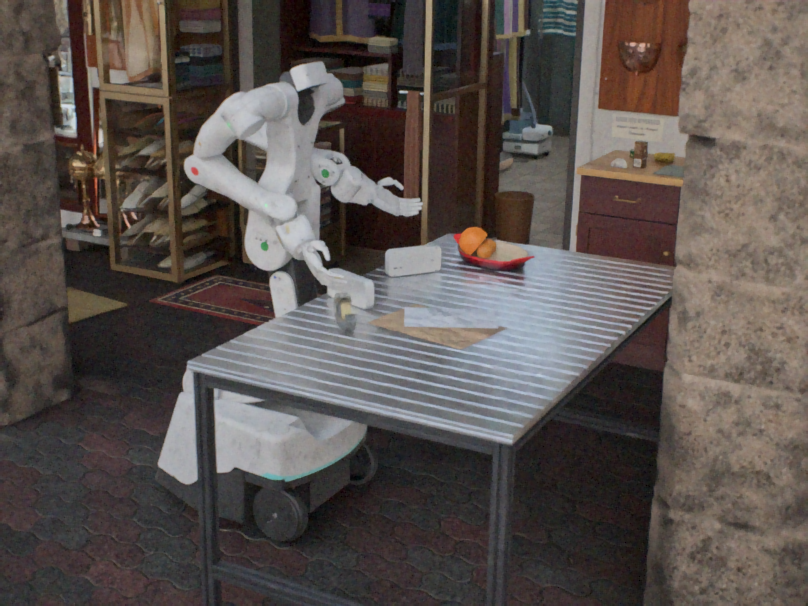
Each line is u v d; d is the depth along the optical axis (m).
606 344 3.106
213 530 3.080
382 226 6.896
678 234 2.952
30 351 4.506
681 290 2.965
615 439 4.437
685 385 2.995
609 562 3.579
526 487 4.045
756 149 2.746
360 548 3.634
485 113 6.623
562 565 3.555
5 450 4.264
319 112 3.521
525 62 10.182
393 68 6.631
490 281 3.641
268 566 3.527
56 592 3.369
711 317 2.910
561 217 7.814
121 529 3.724
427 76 5.973
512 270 3.753
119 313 5.776
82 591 3.376
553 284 3.620
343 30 6.850
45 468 4.128
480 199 6.759
